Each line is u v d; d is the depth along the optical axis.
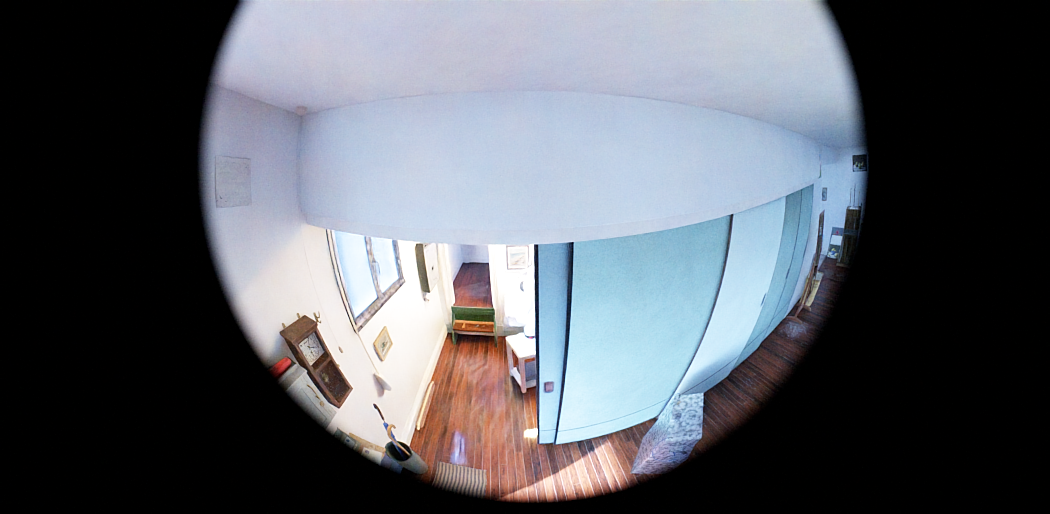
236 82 0.206
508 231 0.870
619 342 0.949
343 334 0.785
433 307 2.632
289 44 0.257
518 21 0.428
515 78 0.743
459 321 2.894
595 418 0.908
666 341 0.975
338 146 0.781
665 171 0.900
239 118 0.288
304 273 0.654
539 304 0.956
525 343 1.943
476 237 0.858
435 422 1.012
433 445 0.667
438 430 0.903
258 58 0.211
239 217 0.279
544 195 0.851
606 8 0.370
